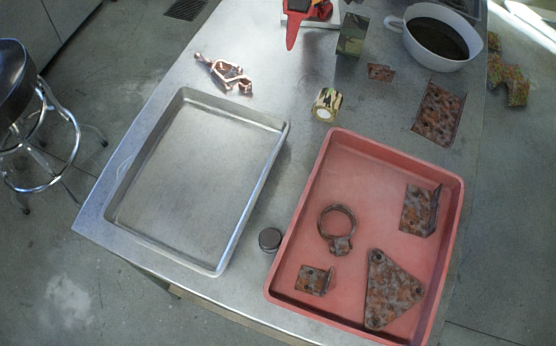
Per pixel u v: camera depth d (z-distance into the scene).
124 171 0.701
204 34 0.901
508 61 2.120
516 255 1.597
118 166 0.749
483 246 1.614
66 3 1.789
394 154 0.736
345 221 0.714
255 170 0.750
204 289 0.658
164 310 1.468
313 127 0.799
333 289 0.662
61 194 1.651
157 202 0.716
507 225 1.659
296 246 0.692
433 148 0.790
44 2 1.626
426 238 0.704
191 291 0.656
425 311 0.629
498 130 1.885
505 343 1.425
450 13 0.904
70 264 1.521
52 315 1.422
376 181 0.749
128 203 0.713
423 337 0.589
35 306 1.430
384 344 0.585
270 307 0.650
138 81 1.923
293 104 0.821
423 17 0.934
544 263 1.579
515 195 1.727
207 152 0.763
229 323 1.460
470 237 1.632
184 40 2.047
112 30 2.085
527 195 1.730
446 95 0.849
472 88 0.868
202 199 0.722
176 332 1.435
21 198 1.633
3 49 1.011
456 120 0.815
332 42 0.902
